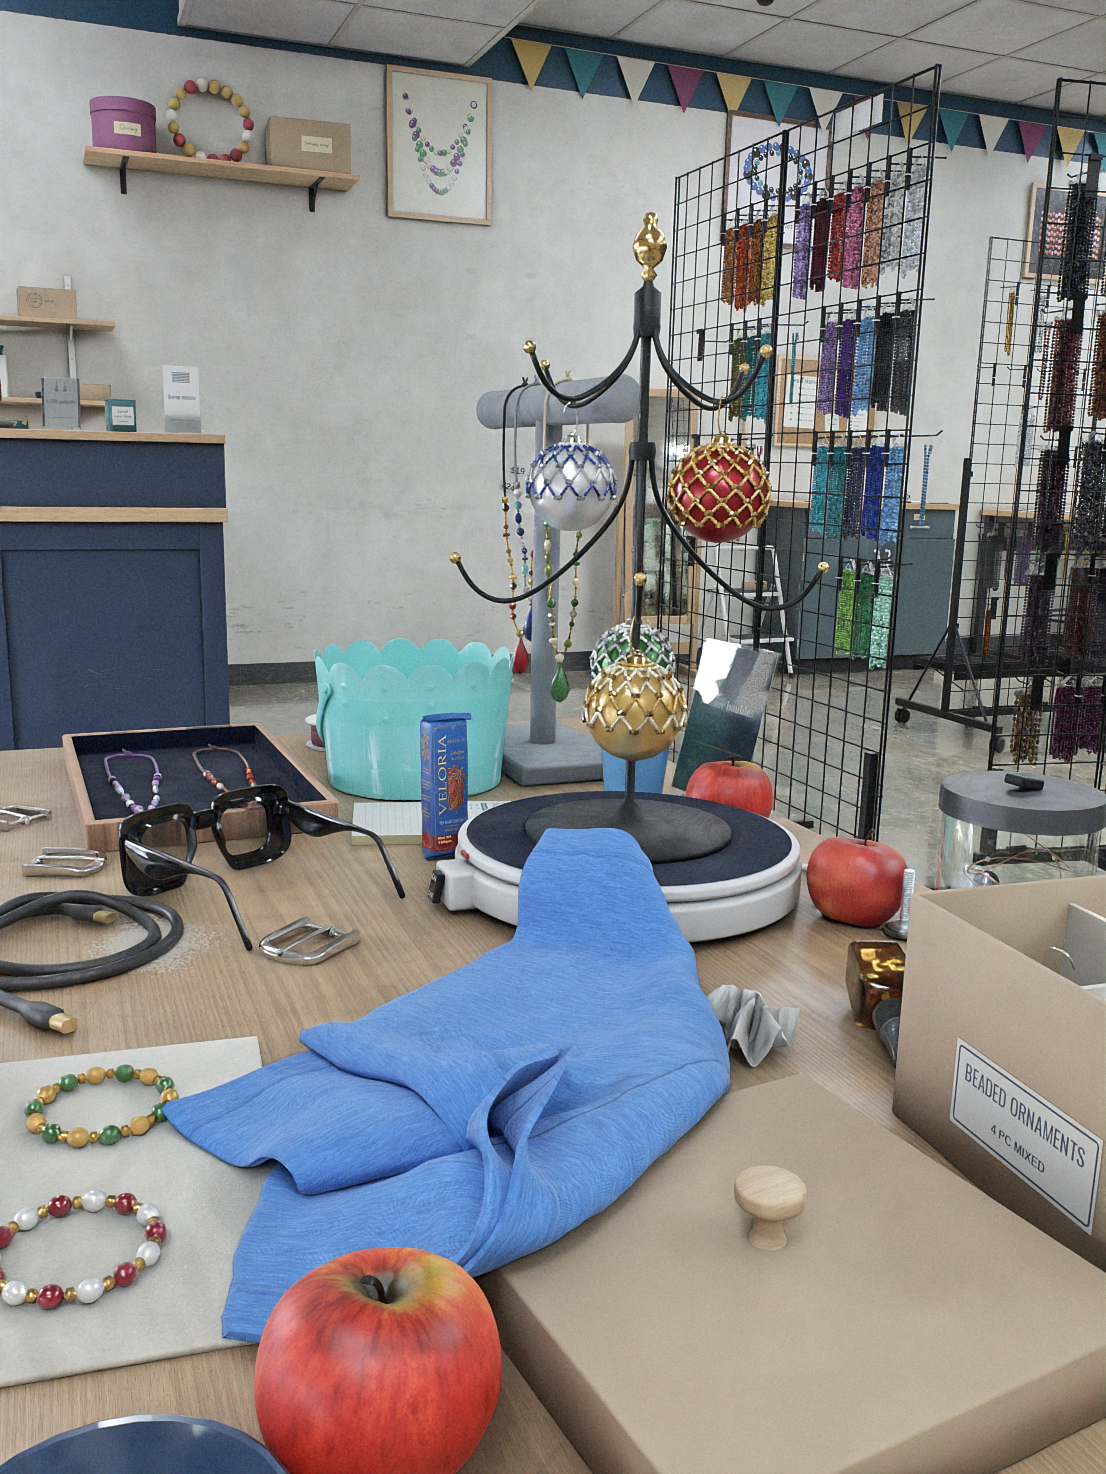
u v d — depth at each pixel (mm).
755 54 6145
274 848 959
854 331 3059
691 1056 564
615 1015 669
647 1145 487
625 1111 504
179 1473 360
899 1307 419
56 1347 430
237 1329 434
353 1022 673
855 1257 445
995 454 7305
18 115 5144
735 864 838
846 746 4935
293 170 5325
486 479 6202
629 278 6258
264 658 5982
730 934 806
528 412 1235
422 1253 391
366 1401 346
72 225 5300
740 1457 354
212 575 3712
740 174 6343
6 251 5230
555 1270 434
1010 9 5472
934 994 568
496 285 6019
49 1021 664
